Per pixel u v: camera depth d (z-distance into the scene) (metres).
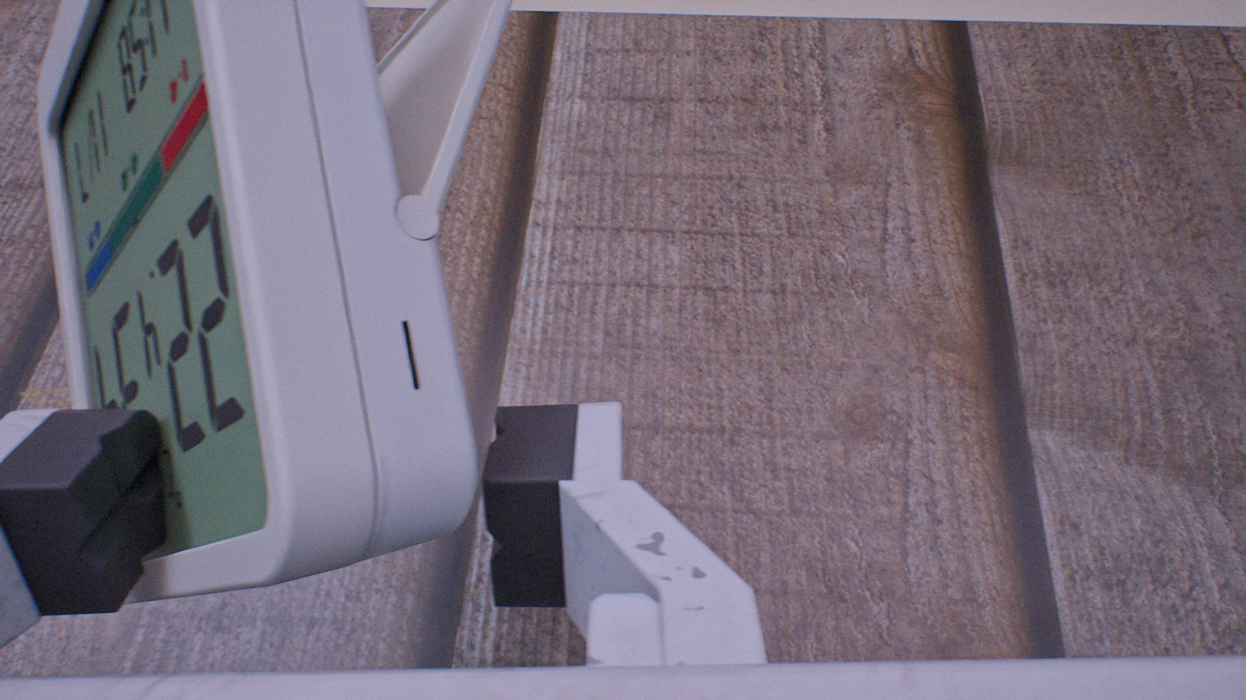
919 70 0.301
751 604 0.071
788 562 0.218
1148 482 0.226
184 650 0.212
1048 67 0.300
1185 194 0.272
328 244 0.078
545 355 0.249
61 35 0.124
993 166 0.279
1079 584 0.214
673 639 0.068
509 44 0.312
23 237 0.275
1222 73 0.296
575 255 0.266
